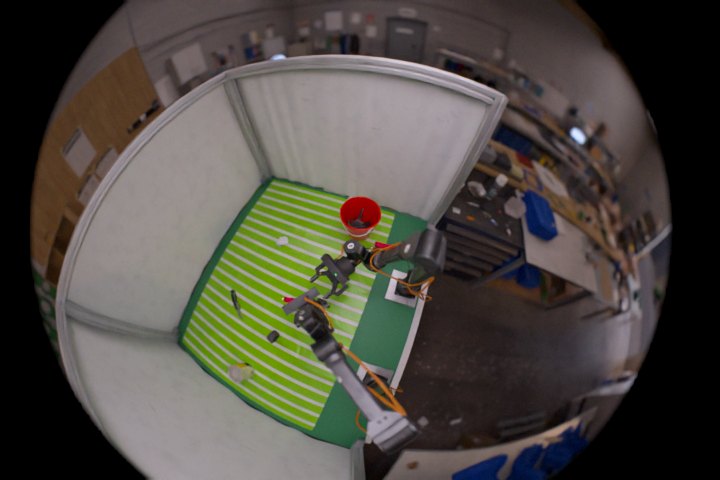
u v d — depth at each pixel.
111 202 0.280
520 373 1.085
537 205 0.960
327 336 0.397
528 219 1.002
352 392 0.297
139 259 0.438
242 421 0.381
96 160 0.371
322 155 0.860
